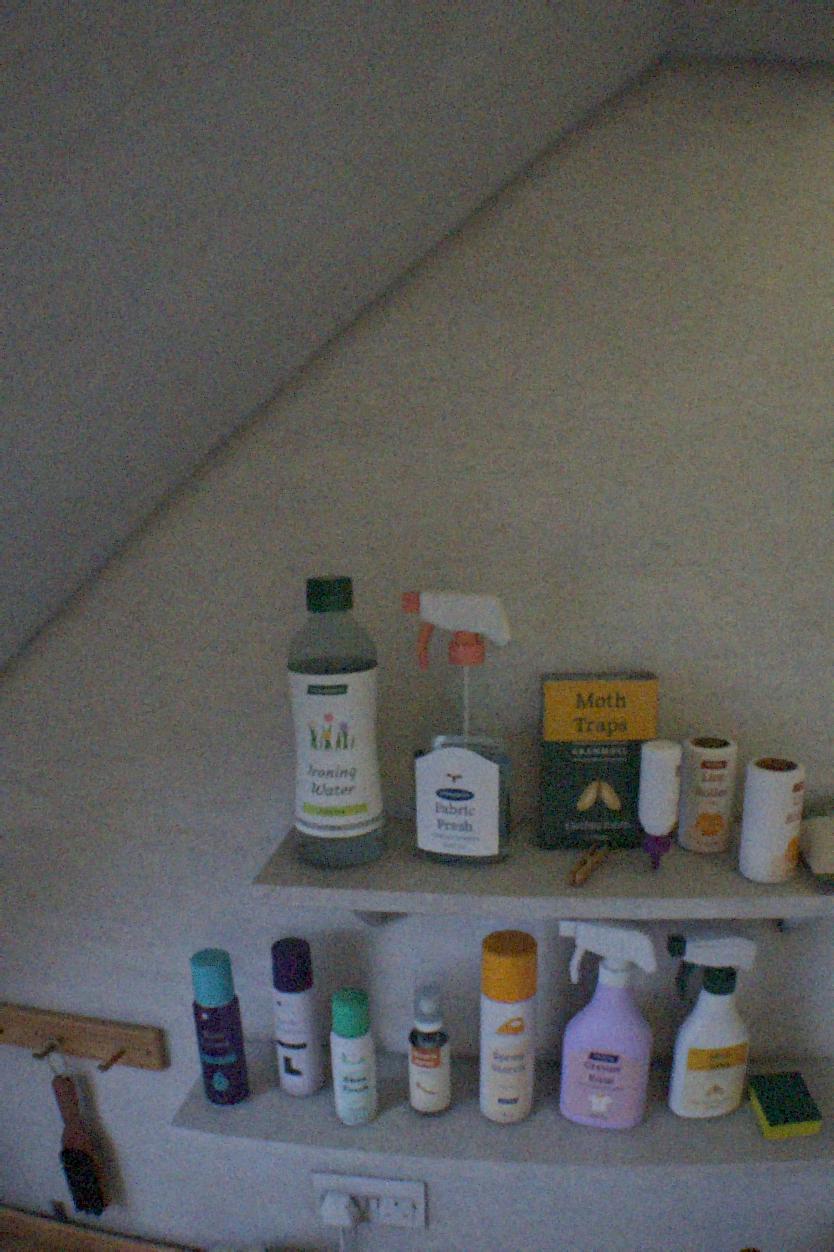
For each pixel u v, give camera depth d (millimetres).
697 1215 924
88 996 987
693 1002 876
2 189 313
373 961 920
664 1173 730
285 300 643
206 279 519
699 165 738
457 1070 899
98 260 412
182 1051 980
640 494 799
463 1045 923
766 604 798
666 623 815
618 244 763
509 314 788
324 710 742
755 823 697
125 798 930
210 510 861
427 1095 815
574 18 532
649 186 749
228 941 942
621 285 769
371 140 508
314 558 854
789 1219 909
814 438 766
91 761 929
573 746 774
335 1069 809
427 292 796
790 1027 865
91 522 746
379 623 855
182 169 395
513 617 835
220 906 936
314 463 838
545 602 829
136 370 558
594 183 756
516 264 779
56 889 966
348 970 926
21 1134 1053
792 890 681
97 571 887
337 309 746
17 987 1003
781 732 816
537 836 826
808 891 676
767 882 696
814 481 773
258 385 770
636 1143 765
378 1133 799
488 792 751
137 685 905
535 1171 748
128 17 277
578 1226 949
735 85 719
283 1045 850
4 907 983
